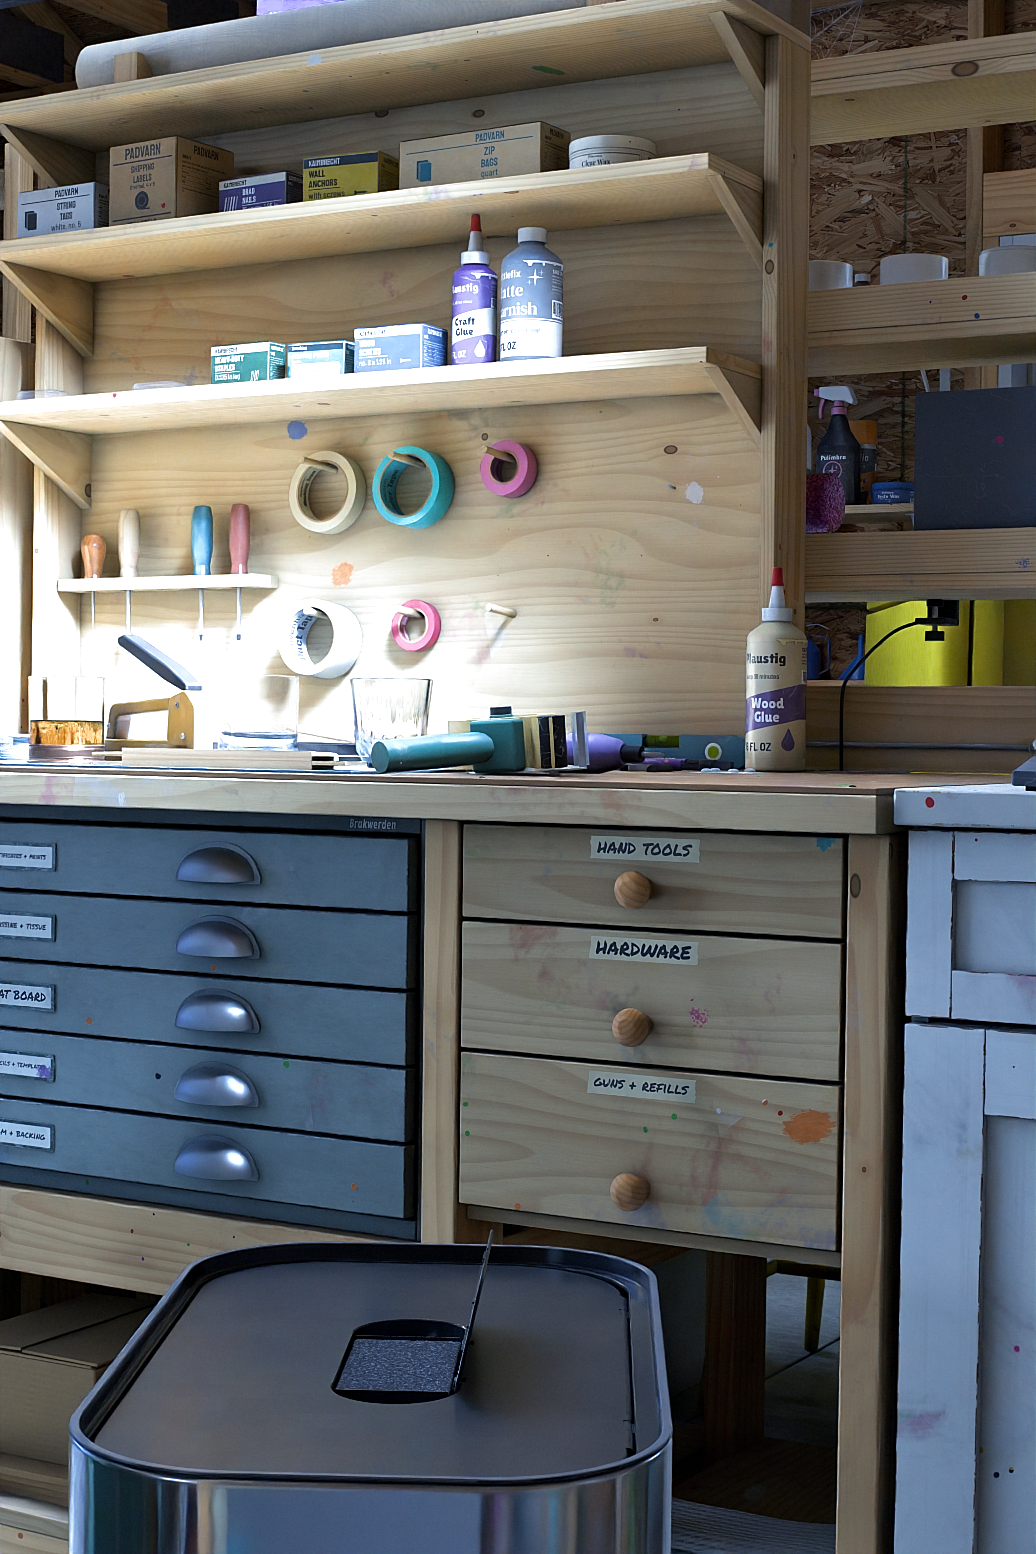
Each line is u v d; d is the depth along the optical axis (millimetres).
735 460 2816
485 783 2159
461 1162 2210
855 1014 2012
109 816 2449
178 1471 1108
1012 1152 1947
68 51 6706
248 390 2906
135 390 3270
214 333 3201
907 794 1962
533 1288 1530
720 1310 2753
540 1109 2167
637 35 2714
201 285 3211
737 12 2620
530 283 2758
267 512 3160
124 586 3217
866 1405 2010
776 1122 2049
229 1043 2352
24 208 3160
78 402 3041
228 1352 1363
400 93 2978
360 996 2273
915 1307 1982
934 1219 1973
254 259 3131
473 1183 2204
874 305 2815
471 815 2165
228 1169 2329
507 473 2974
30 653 3332
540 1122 2167
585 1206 2145
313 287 3119
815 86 2849
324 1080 2295
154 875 2397
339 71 2880
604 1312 1469
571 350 2926
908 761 2801
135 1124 2414
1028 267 2800
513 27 2712
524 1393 1287
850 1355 2017
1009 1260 1949
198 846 2366
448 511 3018
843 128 3000
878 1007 2001
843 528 5565
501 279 2787
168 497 3243
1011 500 2765
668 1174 2102
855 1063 2012
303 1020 2307
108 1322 2709
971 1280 1957
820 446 5233
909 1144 1983
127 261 3152
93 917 2438
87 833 2441
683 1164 2095
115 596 3291
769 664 2640
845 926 2025
